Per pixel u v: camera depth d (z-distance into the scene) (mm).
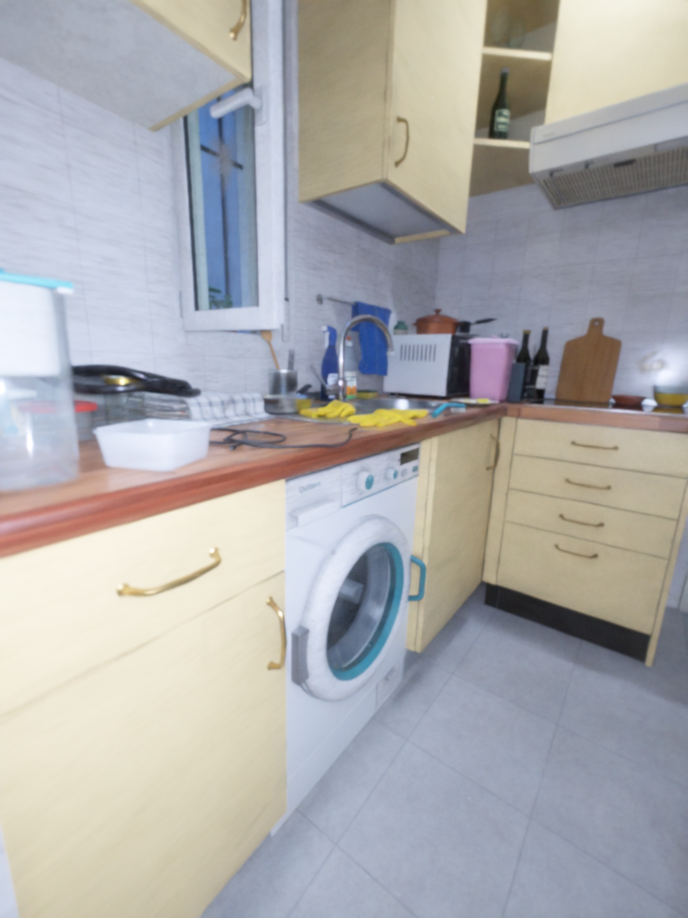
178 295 1128
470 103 1509
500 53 1532
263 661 715
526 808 1011
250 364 1332
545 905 834
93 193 912
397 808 1001
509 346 1573
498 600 1818
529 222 1953
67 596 442
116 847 543
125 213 969
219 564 559
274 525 681
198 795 645
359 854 907
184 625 570
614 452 1404
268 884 852
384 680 1261
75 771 482
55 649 442
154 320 1063
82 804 496
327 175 1300
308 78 1281
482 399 1538
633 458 1375
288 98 1313
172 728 583
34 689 432
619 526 1433
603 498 1447
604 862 909
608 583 1485
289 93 1308
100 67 779
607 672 1471
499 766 1113
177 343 1148
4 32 706
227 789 696
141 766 552
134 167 969
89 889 522
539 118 1859
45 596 425
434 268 2219
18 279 385
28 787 444
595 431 1426
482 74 1635
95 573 462
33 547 387
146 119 939
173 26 673
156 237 1034
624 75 1430
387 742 1172
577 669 1480
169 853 617
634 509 1398
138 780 552
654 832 971
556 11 1723
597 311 1855
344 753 1136
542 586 1625
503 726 1236
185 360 1149
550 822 983
